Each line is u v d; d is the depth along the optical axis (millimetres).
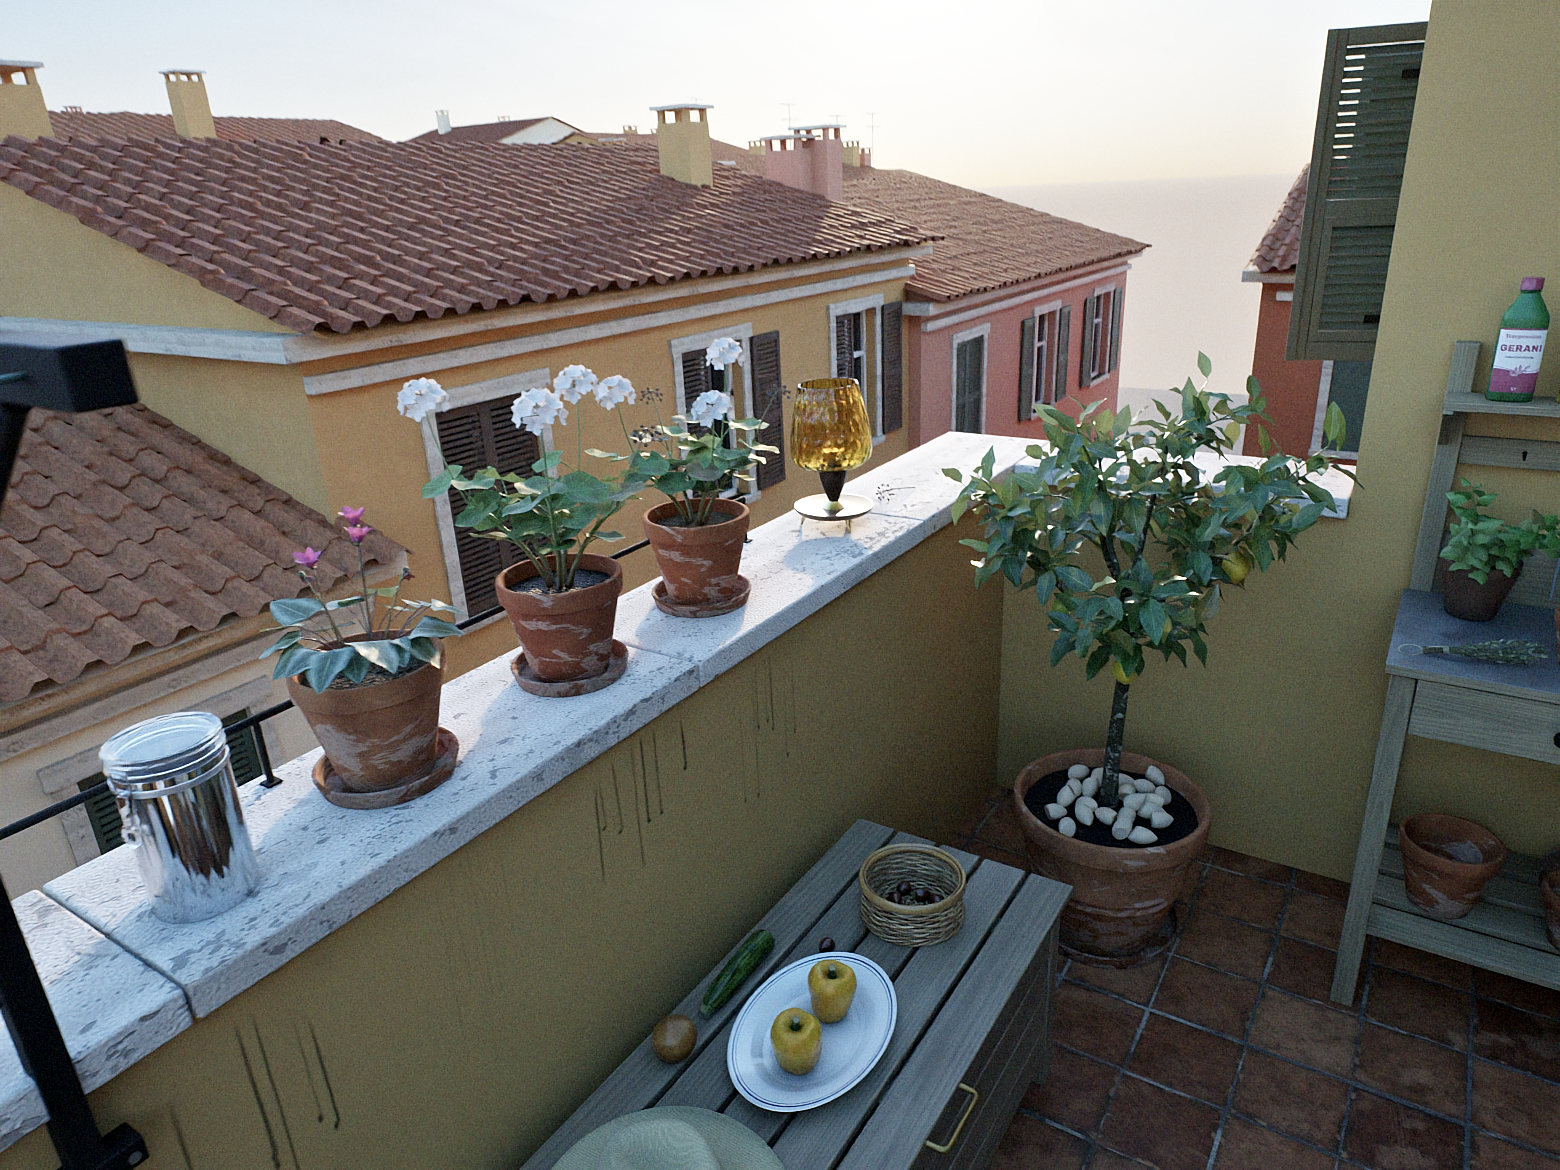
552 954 1567
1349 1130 2032
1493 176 2090
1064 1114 2095
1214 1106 2099
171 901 1134
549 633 1588
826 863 2121
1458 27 2044
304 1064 1219
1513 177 2073
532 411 1380
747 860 2015
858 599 2233
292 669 1249
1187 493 2146
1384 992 2365
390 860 1247
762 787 2018
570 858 1566
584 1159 1490
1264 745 2733
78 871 1246
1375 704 2546
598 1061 1710
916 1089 1583
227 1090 1139
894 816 2596
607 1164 1357
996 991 1767
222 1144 1145
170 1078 1081
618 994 1727
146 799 1087
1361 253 4550
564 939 1585
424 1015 1367
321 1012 1228
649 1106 1587
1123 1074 2182
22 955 911
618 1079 1626
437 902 1354
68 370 456
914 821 2715
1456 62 2063
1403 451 2335
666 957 1831
